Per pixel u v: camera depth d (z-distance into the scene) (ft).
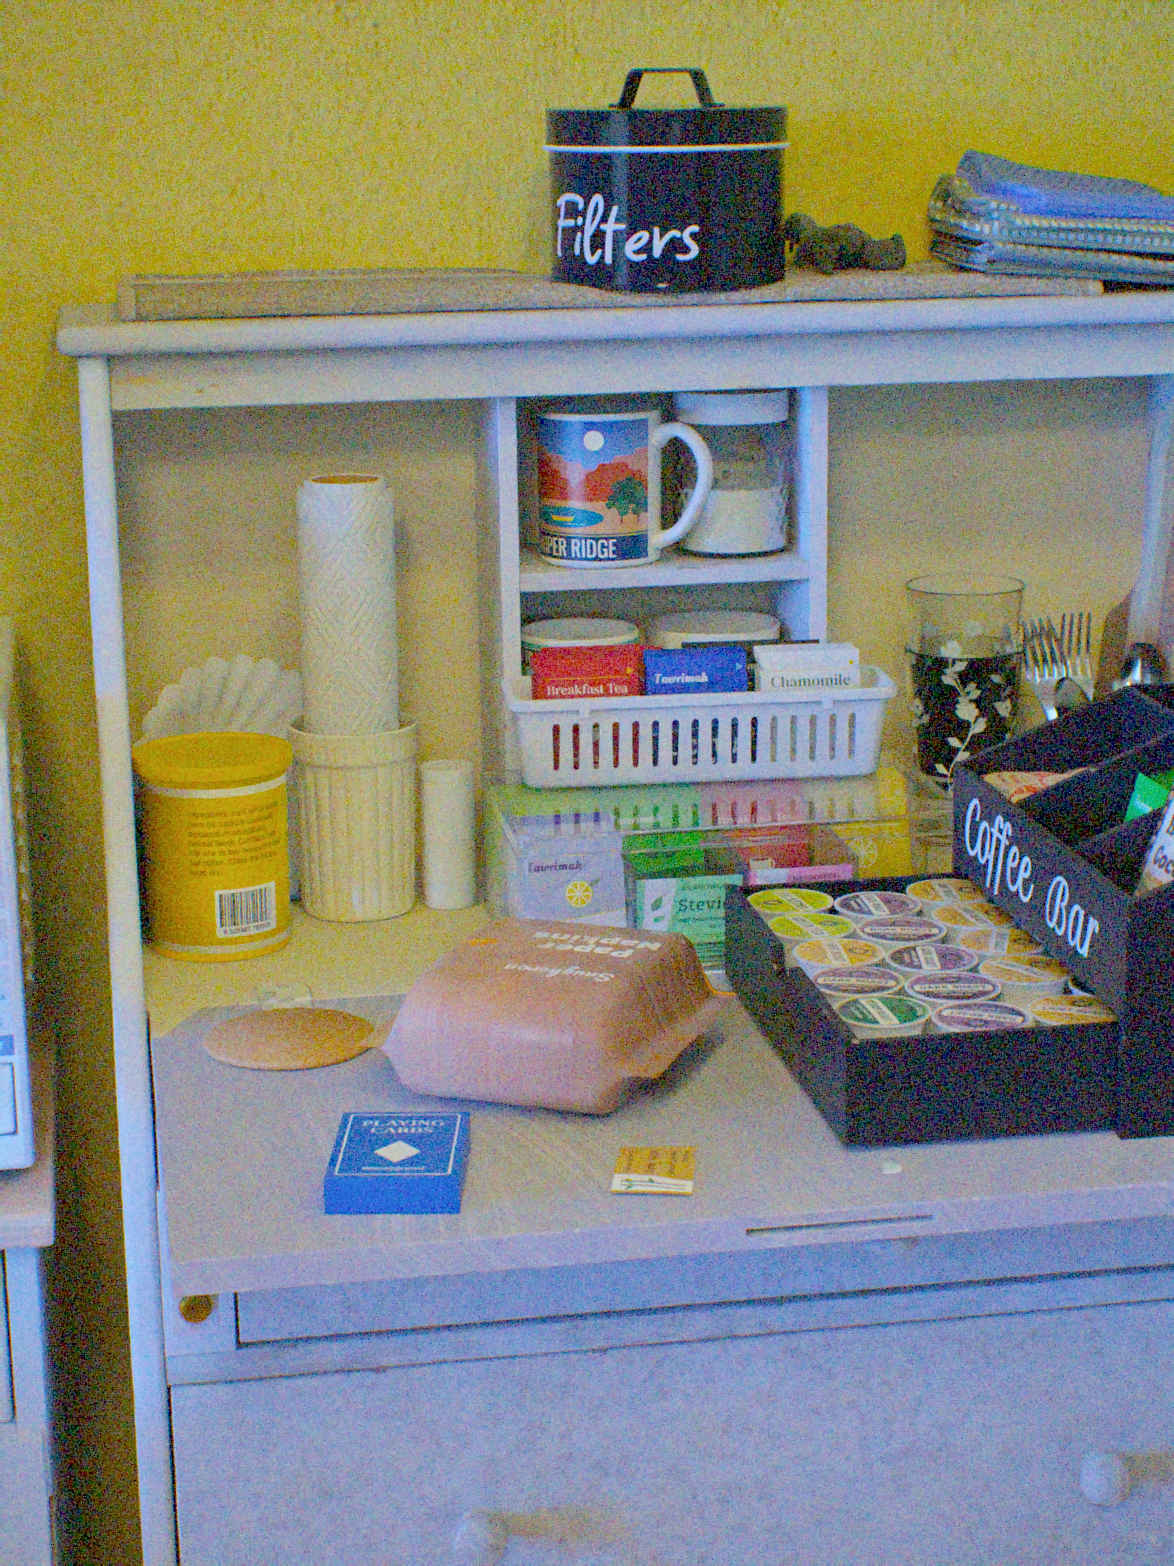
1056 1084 4.964
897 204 6.707
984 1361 5.757
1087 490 6.884
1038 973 5.248
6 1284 5.870
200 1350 5.473
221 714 6.530
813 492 6.355
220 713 6.527
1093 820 5.543
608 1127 5.073
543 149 6.542
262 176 6.453
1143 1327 5.799
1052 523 6.888
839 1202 4.733
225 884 5.970
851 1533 5.799
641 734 6.122
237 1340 5.528
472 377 6.091
